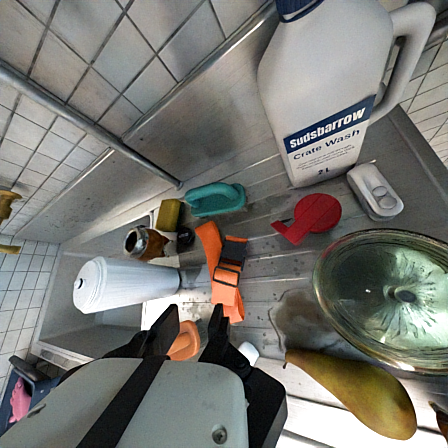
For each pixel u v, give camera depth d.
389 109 0.212
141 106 0.322
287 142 0.207
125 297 0.300
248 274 0.334
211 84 0.278
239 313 0.303
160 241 0.422
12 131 0.351
